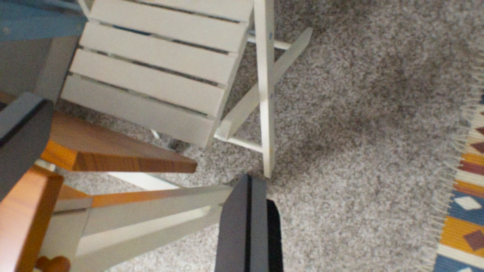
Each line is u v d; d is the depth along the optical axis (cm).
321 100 93.0
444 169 82.4
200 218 77.1
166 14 57.7
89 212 39.2
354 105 90.3
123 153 35.2
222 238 10.3
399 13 89.6
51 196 26.3
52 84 116.0
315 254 88.8
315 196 90.5
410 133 85.5
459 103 83.1
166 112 55.5
